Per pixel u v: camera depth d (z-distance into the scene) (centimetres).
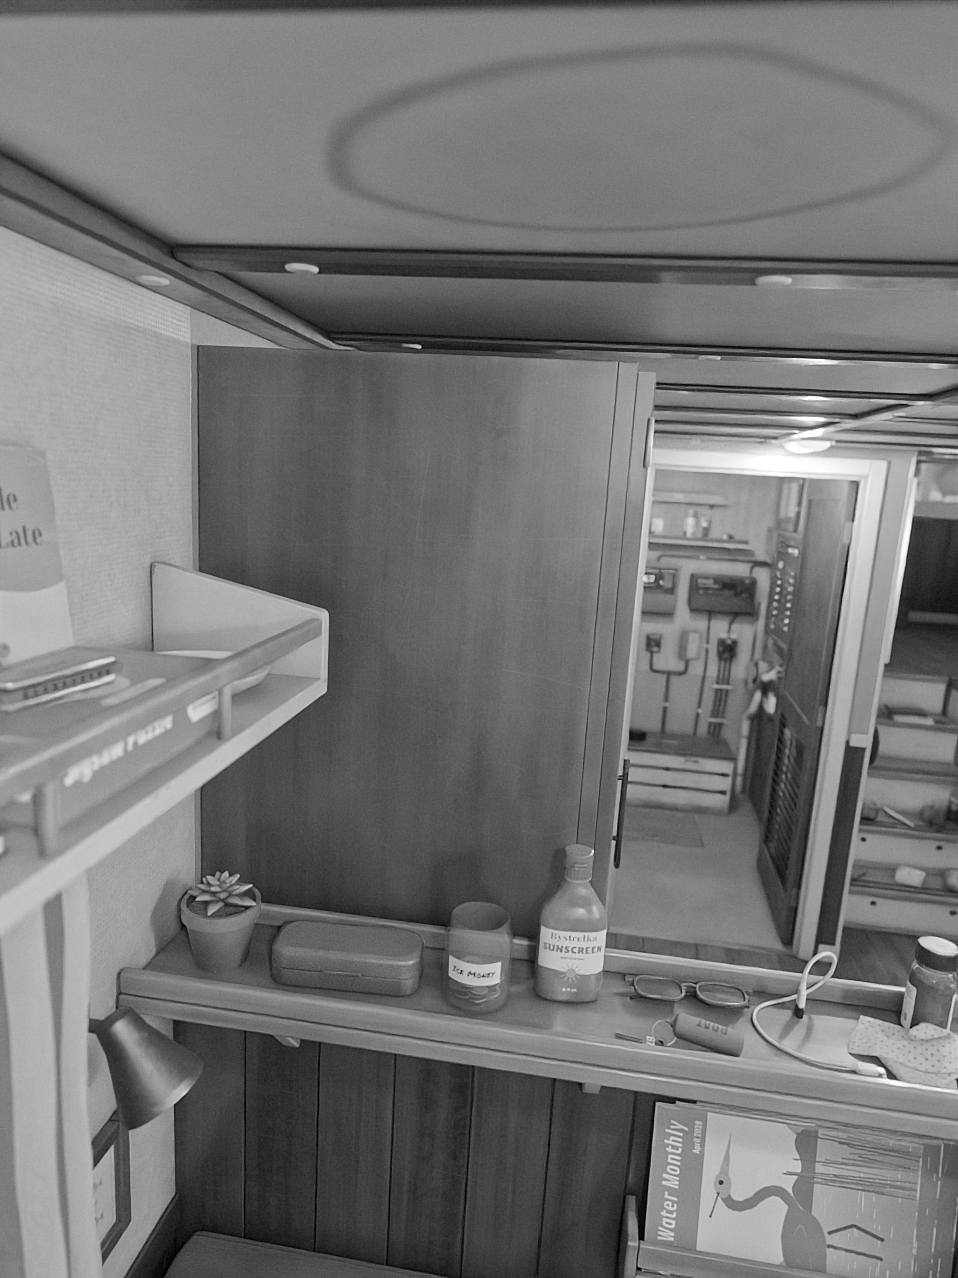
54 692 52.6
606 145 46.1
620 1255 93.8
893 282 66.7
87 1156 58.0
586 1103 92.8
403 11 33.9
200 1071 74.4
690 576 494.7
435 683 93.9
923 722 407.7
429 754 95.6
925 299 76.7
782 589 428.0
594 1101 92.6
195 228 67.5
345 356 88.6
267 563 94.2
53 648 66.6
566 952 87.1
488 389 87.1
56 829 43.8
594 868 96.5
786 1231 87.8
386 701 95.2
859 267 65.0
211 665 61.6
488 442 88.1
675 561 494.9
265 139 48.1
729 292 78.5
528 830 95.6
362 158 50.2
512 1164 95.6
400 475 90.1
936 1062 79.7
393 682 94.6
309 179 54.4
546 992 88.4
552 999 88.4
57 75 41.5
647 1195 93.8
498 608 91.2
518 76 38.8
